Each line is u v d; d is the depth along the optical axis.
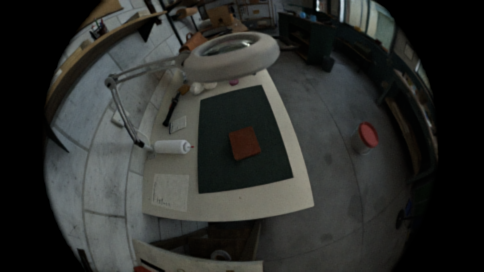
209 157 0.465
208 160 0.460
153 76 0.636
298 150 0.413
